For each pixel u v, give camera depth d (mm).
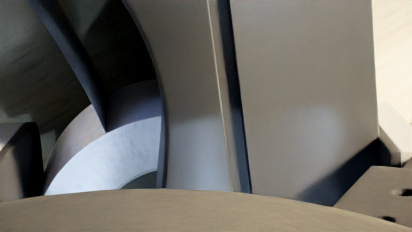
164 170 137
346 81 134
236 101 132
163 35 128
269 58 130
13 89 178
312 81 132
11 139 151
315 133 136
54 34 145
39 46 176
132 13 127
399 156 129
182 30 127
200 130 133
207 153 134
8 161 143
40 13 143
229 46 129
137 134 151
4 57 175
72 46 154
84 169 153
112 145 152
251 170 136
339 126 136
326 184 139
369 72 134
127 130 151
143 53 183
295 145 136
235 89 131
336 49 131
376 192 95
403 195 96
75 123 166
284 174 137
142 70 184
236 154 135
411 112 208
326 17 129
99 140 151
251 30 128
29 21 173
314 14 129
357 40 132
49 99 181
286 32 129
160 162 143
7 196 141
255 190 137
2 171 139
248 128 133
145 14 127
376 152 139
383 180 99
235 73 131
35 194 161
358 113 136
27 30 174
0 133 156
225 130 134
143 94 161
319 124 135
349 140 137
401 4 195
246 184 137
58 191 154
